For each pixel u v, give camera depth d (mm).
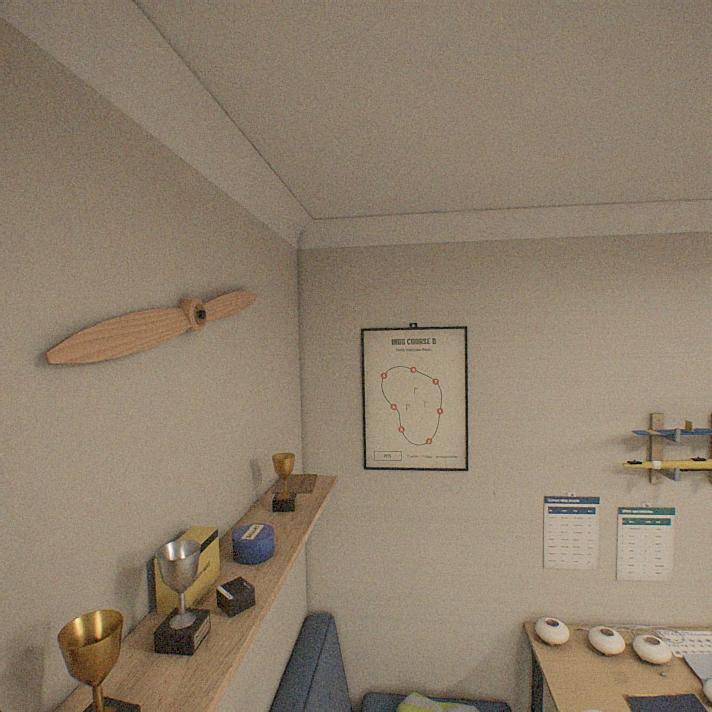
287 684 1337
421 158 1074
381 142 982
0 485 448
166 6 560
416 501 1670
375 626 1712
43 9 483
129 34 591
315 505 1168
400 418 1660
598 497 1575
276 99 795
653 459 1530
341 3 567
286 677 1371
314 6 571
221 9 571
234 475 1060
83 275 574
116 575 625
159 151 756
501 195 1362
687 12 572
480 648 1659
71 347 529
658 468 1481
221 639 632
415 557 1679
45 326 512
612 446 1565
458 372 1624
